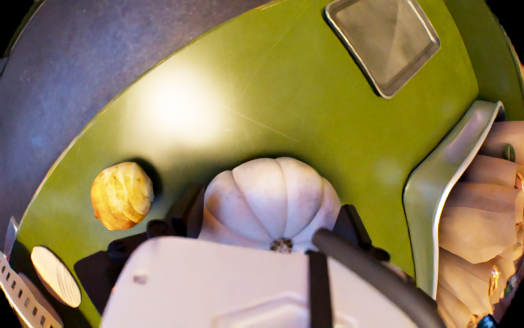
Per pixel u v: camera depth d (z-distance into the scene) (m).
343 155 0.210
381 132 0.211
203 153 0.189
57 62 0.788
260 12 0.165
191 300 0.055
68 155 0.165
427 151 0.229
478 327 4.336
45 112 0.848
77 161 0.168
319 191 0.149
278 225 0.142
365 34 0.180
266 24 0.169
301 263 0.074
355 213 0.132
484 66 0.182
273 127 0.193
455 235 0.166
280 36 0.174
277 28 0.172
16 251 0.165
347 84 0.194
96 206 0.142
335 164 0.211
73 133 0.932
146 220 0.194
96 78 0.891
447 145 0.211
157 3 0.848
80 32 0.780
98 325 0.219
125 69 0.917
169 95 0.172
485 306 0.107
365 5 0.172
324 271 0.070
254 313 0.054
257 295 0.060
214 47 0.168
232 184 0.150
